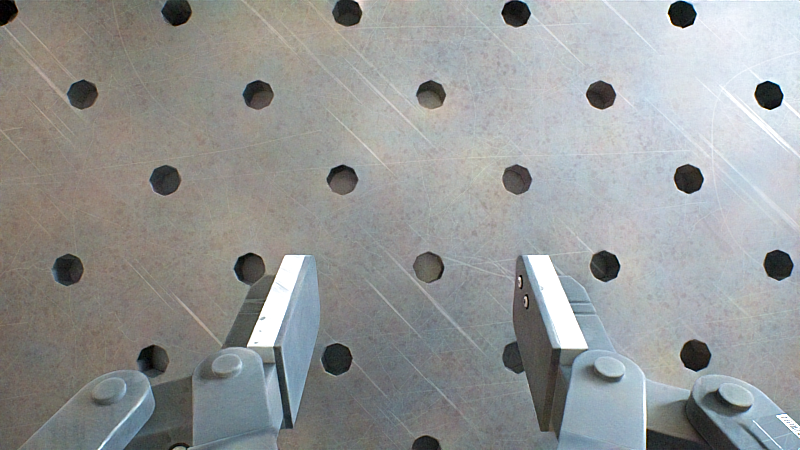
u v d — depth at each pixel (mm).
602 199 221
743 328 217
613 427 83
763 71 229
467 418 211
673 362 215
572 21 229
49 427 85
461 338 214
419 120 223
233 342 110
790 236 222
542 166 222
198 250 215
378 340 213
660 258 219
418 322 214
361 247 217
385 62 226
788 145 226
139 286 213
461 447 210
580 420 84
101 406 89
